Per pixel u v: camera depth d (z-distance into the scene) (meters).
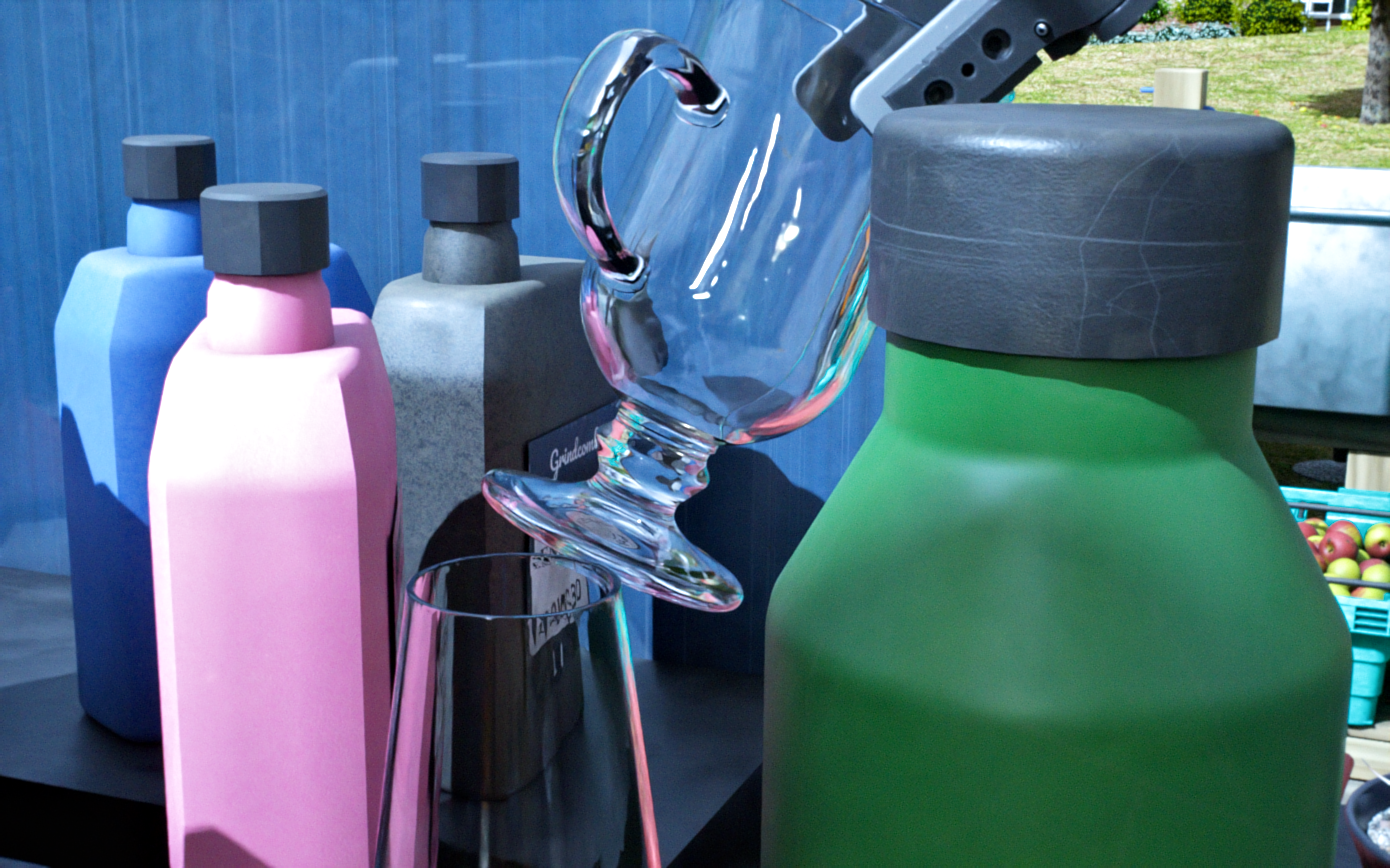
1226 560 0.262
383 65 0.854
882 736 0.264
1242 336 0.261
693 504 0.846
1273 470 4.601
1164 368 0.259
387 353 0.678
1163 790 0.255
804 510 0.828
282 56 0.871
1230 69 20.991
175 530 0.522
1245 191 0.256
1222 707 0.255
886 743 0.264
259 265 0.531
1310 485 4.517
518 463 0.683
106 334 0.728
